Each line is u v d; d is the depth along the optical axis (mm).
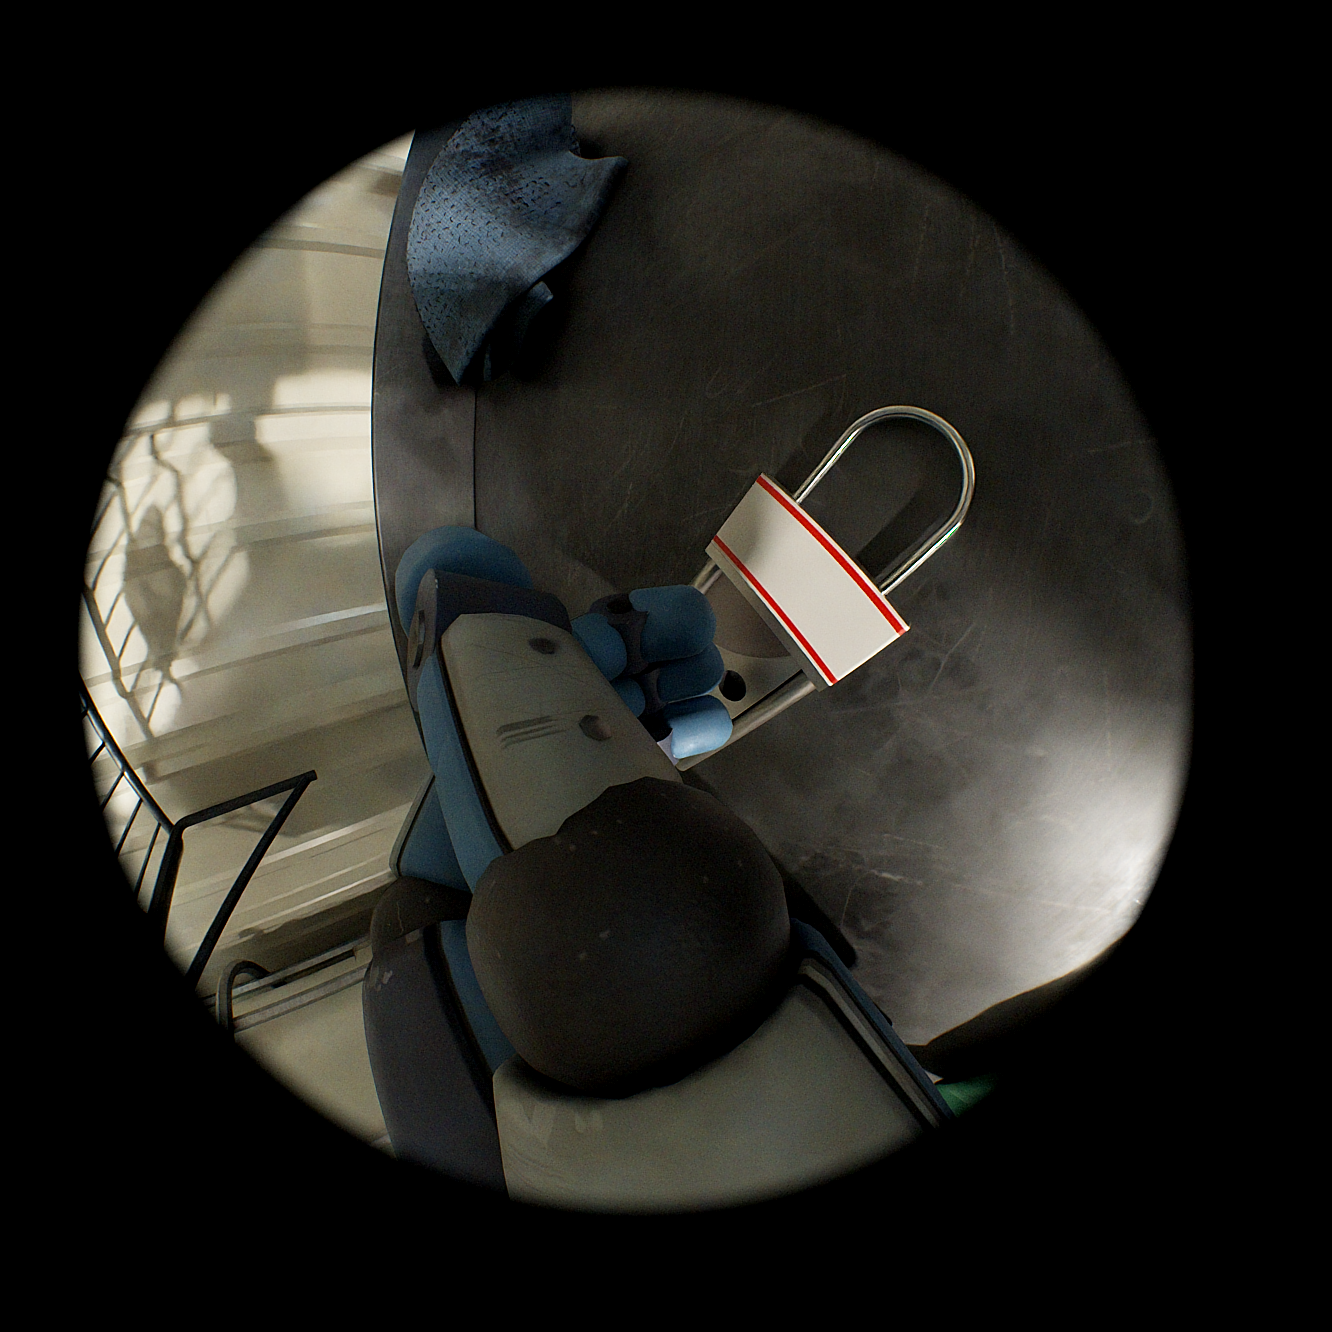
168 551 113
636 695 71
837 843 87
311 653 229
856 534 67
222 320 81
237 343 97
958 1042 51
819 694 84
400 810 336
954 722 59
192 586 137
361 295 145
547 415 143
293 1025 131
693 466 95
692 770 128
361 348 167
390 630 281
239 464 139
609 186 71
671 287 78
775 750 98
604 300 98
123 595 91
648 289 84
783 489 73
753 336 68
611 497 125
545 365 135
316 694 239
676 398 92
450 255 83
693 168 52
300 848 246
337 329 146
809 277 52
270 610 193
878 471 60
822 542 67
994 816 52
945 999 58
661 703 78
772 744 98
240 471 142
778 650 85
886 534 62
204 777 163
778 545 75
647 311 87
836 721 81
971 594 52
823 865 91
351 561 235
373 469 176
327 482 197
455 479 220
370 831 309
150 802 106
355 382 179
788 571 75
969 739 56
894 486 58
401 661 237
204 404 100
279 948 222
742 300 65
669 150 52
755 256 57
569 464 139
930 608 59
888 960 75
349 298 140
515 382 160
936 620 58
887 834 74
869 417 54
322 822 265
